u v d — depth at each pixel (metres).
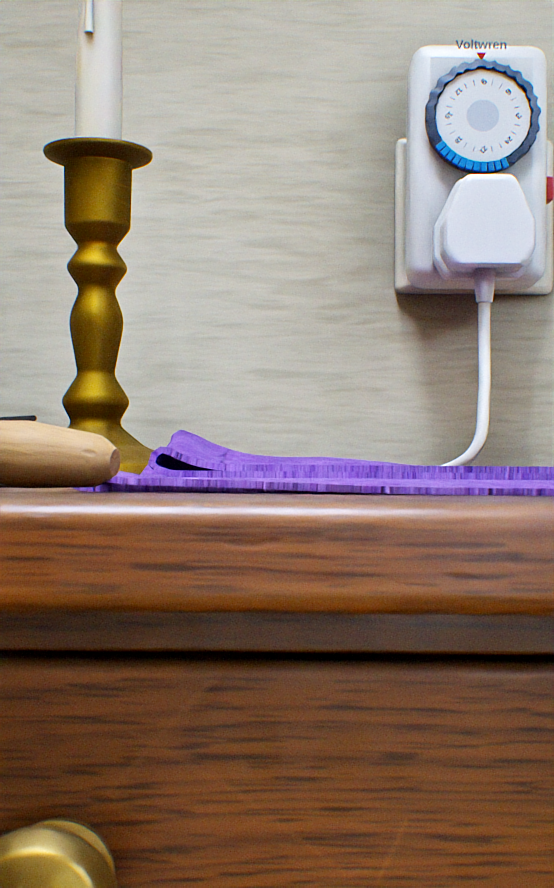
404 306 0.643
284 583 0.242
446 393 0.642
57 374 0.643
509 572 0.241
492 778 0.265
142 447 0.506
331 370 0.642
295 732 0.265
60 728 0.265
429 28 0.645
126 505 0.244
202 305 0.643
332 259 0.643
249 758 0.265
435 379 0.642
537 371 0.642
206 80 0.645
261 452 0.642
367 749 0.265
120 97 0.514
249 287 0.643
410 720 0.265
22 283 0.644
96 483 0.324
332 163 0.644
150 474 0.460
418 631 0.269
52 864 0.237
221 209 0.644
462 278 0.582
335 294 0.643
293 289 0.643
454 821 0.265
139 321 0.643
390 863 0.265
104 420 0.505
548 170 0.634
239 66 0.645
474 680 0.265
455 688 0.265
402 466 0.368
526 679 0.265
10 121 0.645
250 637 0.269
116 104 0.511
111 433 0.502
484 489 0.332
